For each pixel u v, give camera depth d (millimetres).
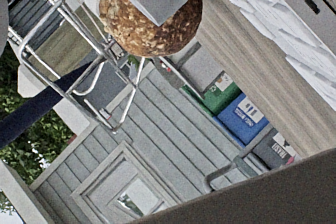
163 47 478
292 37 306
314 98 490
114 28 480
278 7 272
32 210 9462
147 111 10071
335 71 277
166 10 147
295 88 527
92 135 10284
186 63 2357
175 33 476
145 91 10201
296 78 482
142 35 472
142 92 10218
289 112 705
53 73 6037
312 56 295
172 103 9967
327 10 262
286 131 939
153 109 10038
